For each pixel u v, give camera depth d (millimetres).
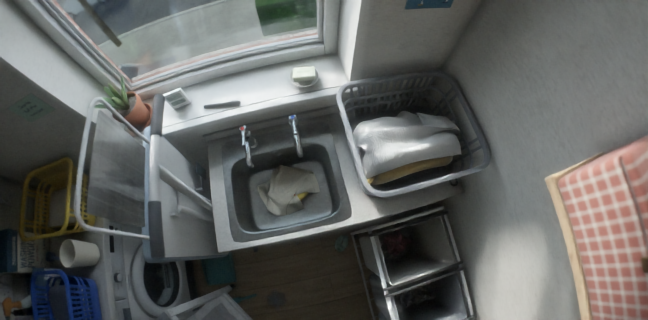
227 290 1371
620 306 167
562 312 418
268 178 1062
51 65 422
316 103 893
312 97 803
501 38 516
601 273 207
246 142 815
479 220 795
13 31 277
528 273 558
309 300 1493
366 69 762
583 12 276
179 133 834
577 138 373
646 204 146
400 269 1117
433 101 957
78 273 696
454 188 869
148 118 764
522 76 489
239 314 1261
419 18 580
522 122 528
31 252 608
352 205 848
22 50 316
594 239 223
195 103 797
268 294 1501
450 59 766
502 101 583
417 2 524
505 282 666
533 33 414
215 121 778
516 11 437
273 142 926
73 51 483
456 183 869
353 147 667
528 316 547
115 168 392
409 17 572
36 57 365
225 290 1349
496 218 698
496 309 714
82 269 704
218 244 794
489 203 726
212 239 940
